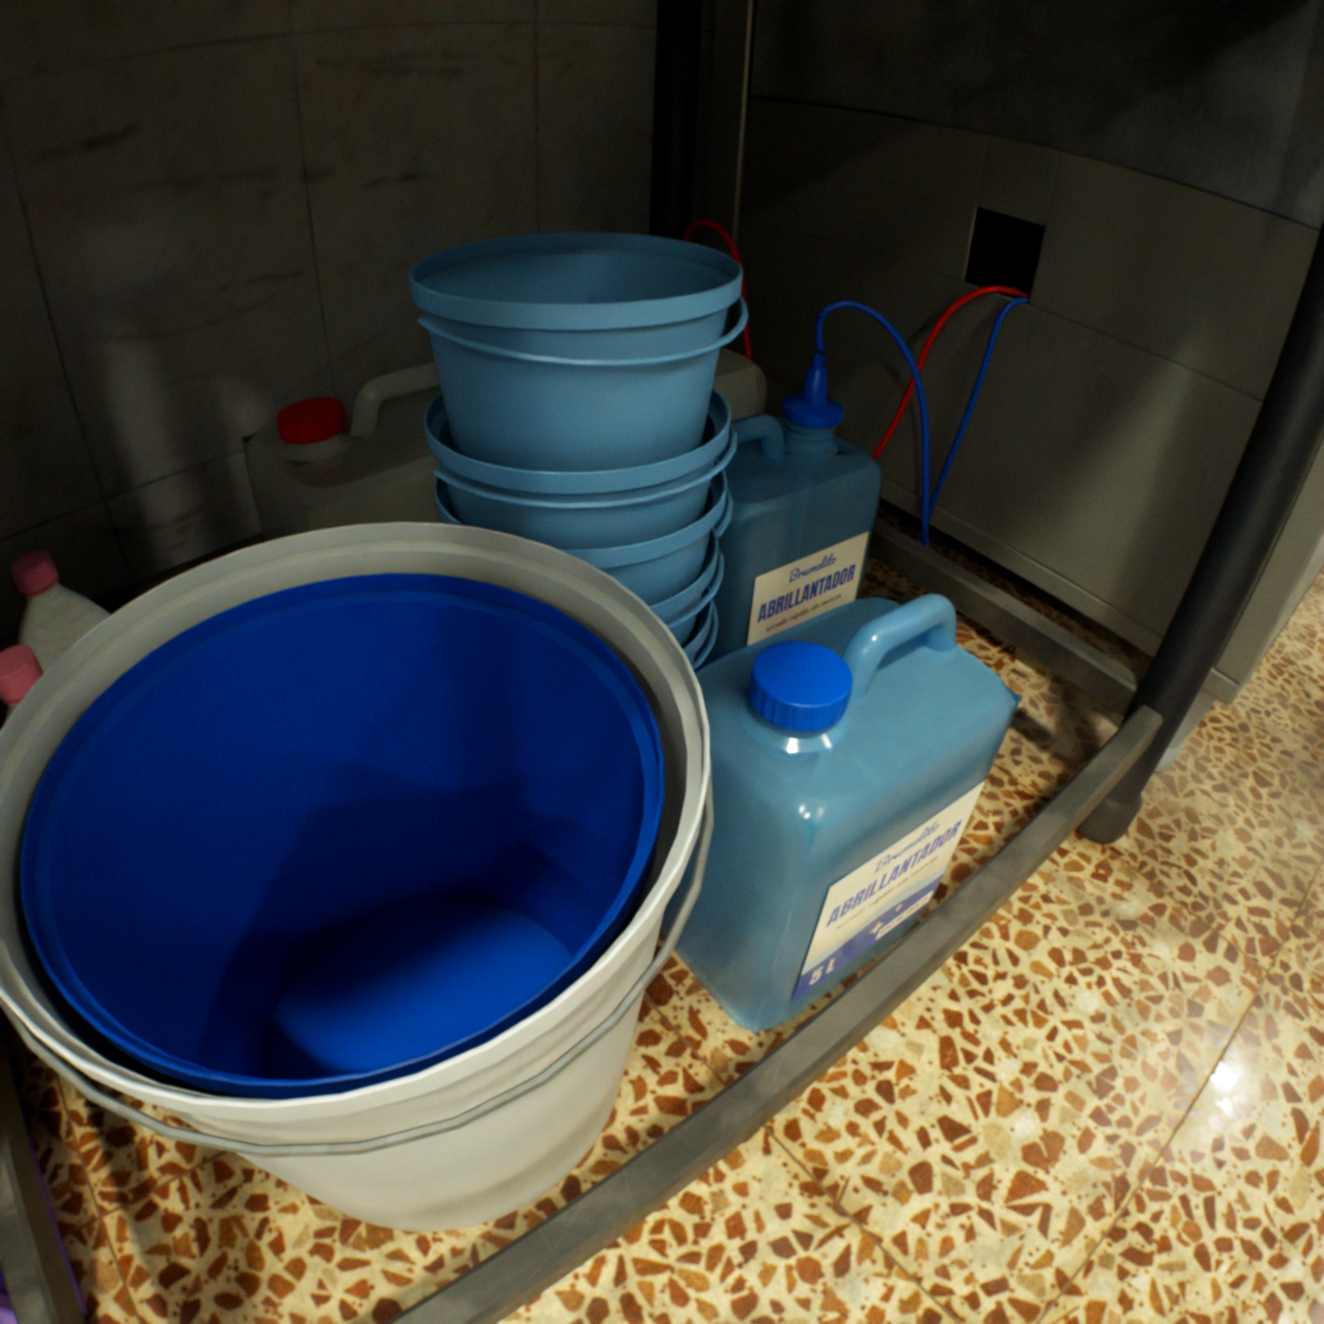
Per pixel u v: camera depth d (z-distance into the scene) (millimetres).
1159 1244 414
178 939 418
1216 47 415
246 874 488
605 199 845
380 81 625
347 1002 535
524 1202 435
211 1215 417
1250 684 853
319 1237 418
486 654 471
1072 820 502
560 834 517
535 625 445
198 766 437
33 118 461
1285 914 608
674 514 486
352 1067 498
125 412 648
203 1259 396
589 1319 396
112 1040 241
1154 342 562
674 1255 427
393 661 483
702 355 435
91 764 358
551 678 453
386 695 496
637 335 395
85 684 369
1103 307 584
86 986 271
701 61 807
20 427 588
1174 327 544
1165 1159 458
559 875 541
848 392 839
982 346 691
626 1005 283
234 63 538
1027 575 754
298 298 700
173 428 687
